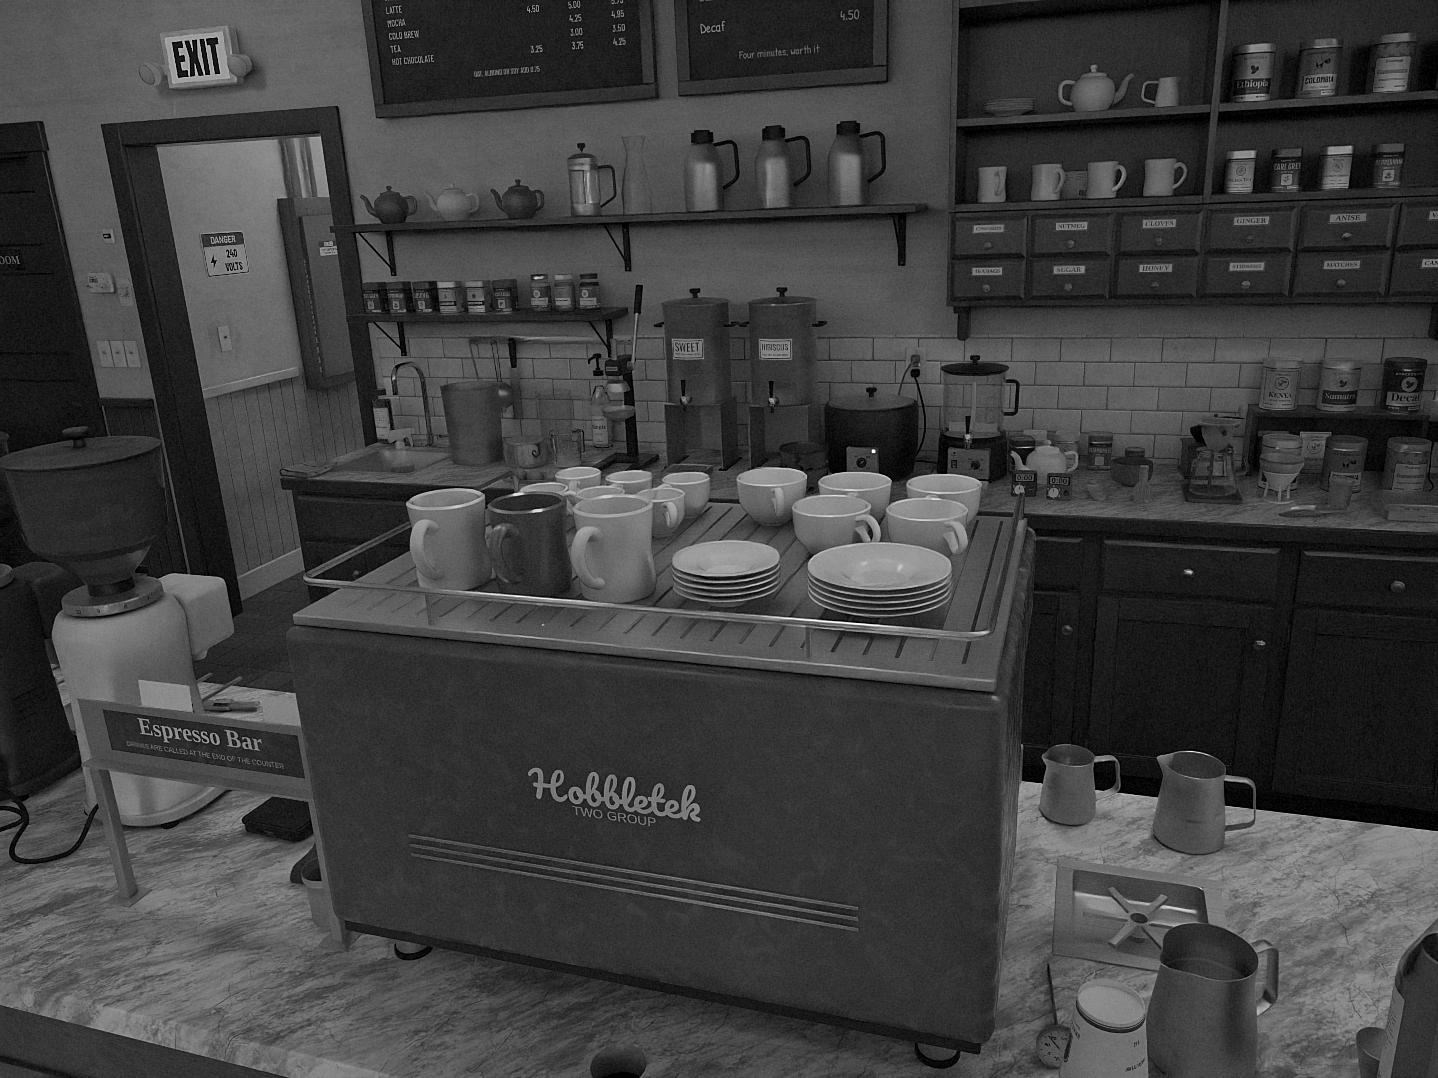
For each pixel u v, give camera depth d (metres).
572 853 1.136
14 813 1.697
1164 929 1.375
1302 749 3.032
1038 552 3.086
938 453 3.417
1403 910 1.342
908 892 1.024
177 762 1.379
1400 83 2.856
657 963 1.145
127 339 4.675
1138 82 3.205
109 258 4.574
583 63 3.664
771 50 3.466
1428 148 3.035
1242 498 3.095
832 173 3.390
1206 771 1.505
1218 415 3.422
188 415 4.768
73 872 1.537
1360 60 3.023
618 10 3.576
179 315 4.689
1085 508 3.064
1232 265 3.014
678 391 3.595
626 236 3.833
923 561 1.120
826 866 1.043
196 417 4.812
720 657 1.024
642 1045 1.180
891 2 3.355
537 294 3.838
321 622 1.162
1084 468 3.487
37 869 1.548
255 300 5.306
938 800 0.985
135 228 4.465
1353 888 1.387
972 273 3.233
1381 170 2.913
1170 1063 1.101
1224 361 3.370
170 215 4.787
